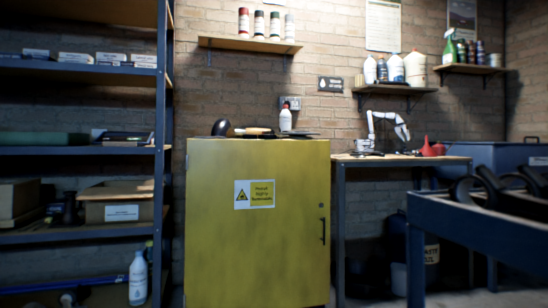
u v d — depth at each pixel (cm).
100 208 125.0
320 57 192.4
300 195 139.2
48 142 116.1
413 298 41.9
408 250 42.7
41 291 137.7
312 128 190.1
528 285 170.6
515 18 226.7
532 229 26.7
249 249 132.4
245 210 132.3
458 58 208.1
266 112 182.2
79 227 121.0
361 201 198.3
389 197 203.9
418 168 208.3
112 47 160.4
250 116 179.6
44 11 143.7
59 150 115.0
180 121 168.8
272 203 135.5
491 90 230.1
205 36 155.6
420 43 213.3
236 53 178.0
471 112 224.5
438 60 217.2
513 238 28.3
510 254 28.5
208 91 173.4
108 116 159.1
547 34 205.3
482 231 31.4
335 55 195.4
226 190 130.2
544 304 150.9
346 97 196.9
